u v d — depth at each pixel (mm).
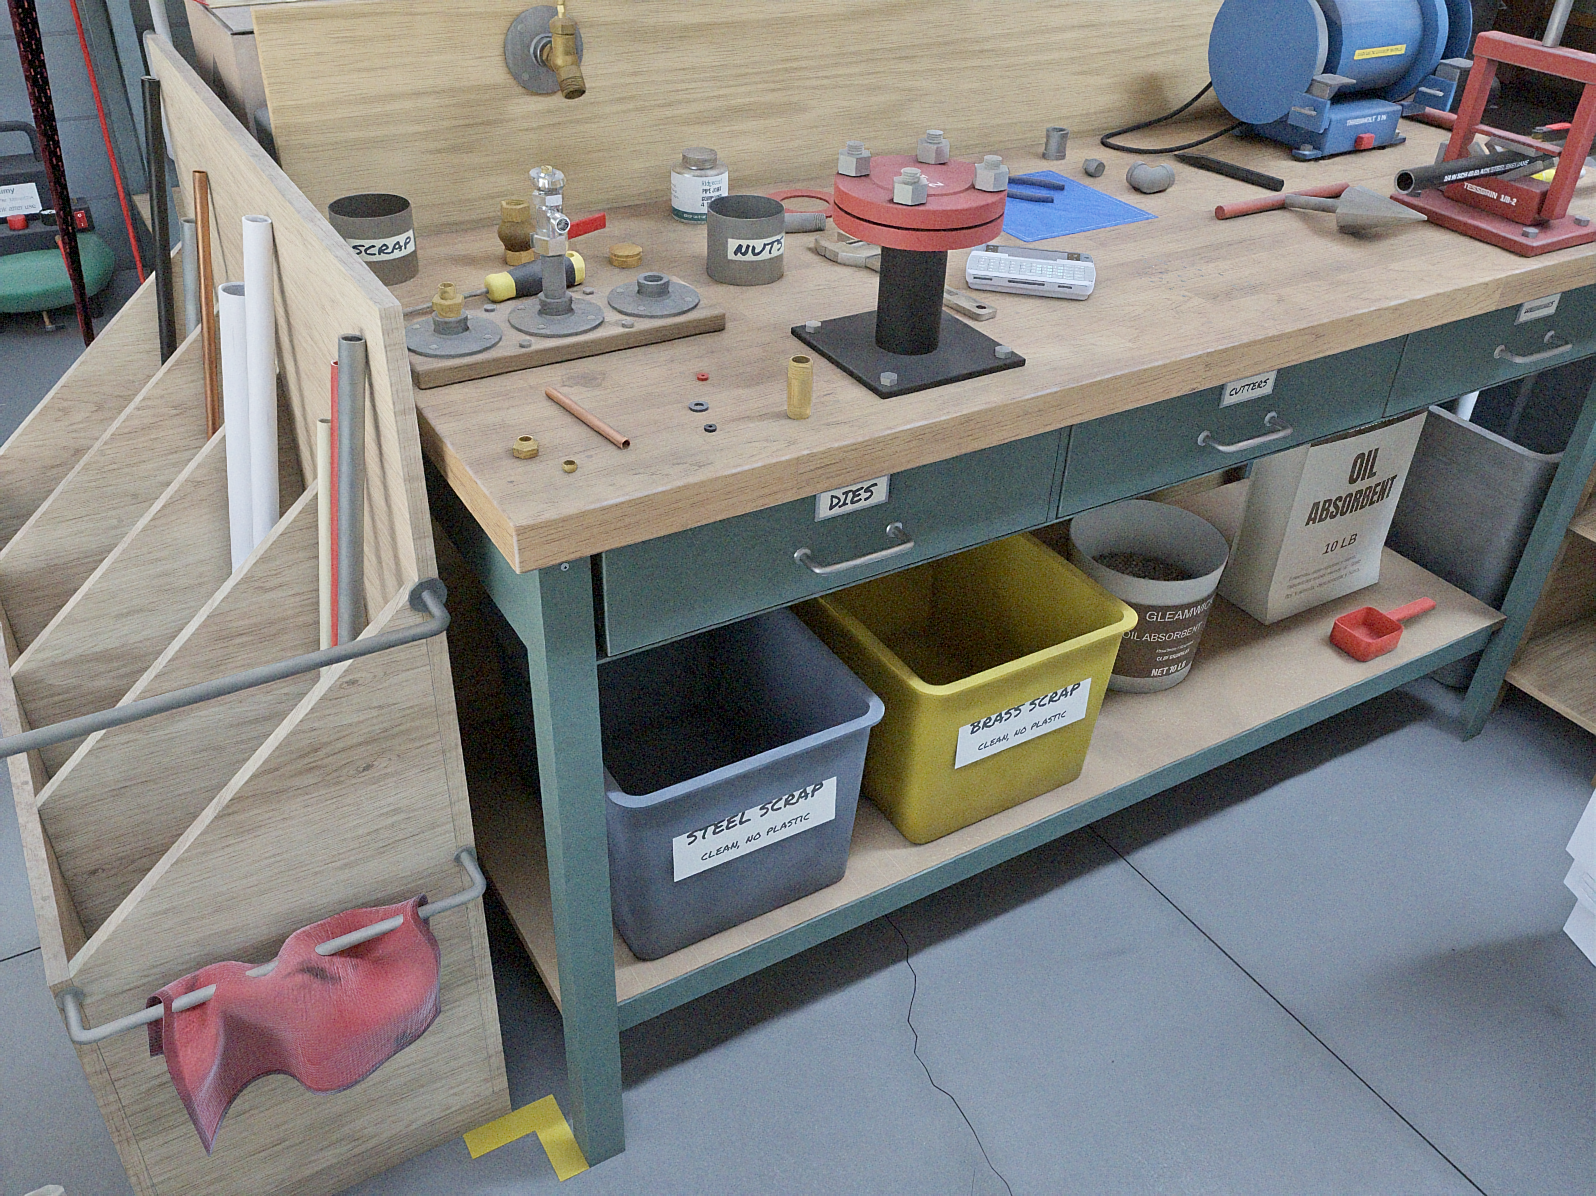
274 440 1392
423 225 1475
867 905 1592
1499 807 2077
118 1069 1242
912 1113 1597
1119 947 1819
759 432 1121
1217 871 1943
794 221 1516
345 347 1061
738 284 1386
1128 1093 1630
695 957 1500
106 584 1503
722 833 1426
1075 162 1791
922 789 1594
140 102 2961
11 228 3192
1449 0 1849
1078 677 1627
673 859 1409
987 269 1406
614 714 1787
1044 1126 1588
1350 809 2061
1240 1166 1554
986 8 1708
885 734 1620
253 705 1400
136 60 2917
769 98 1614
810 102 1646
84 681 1547
